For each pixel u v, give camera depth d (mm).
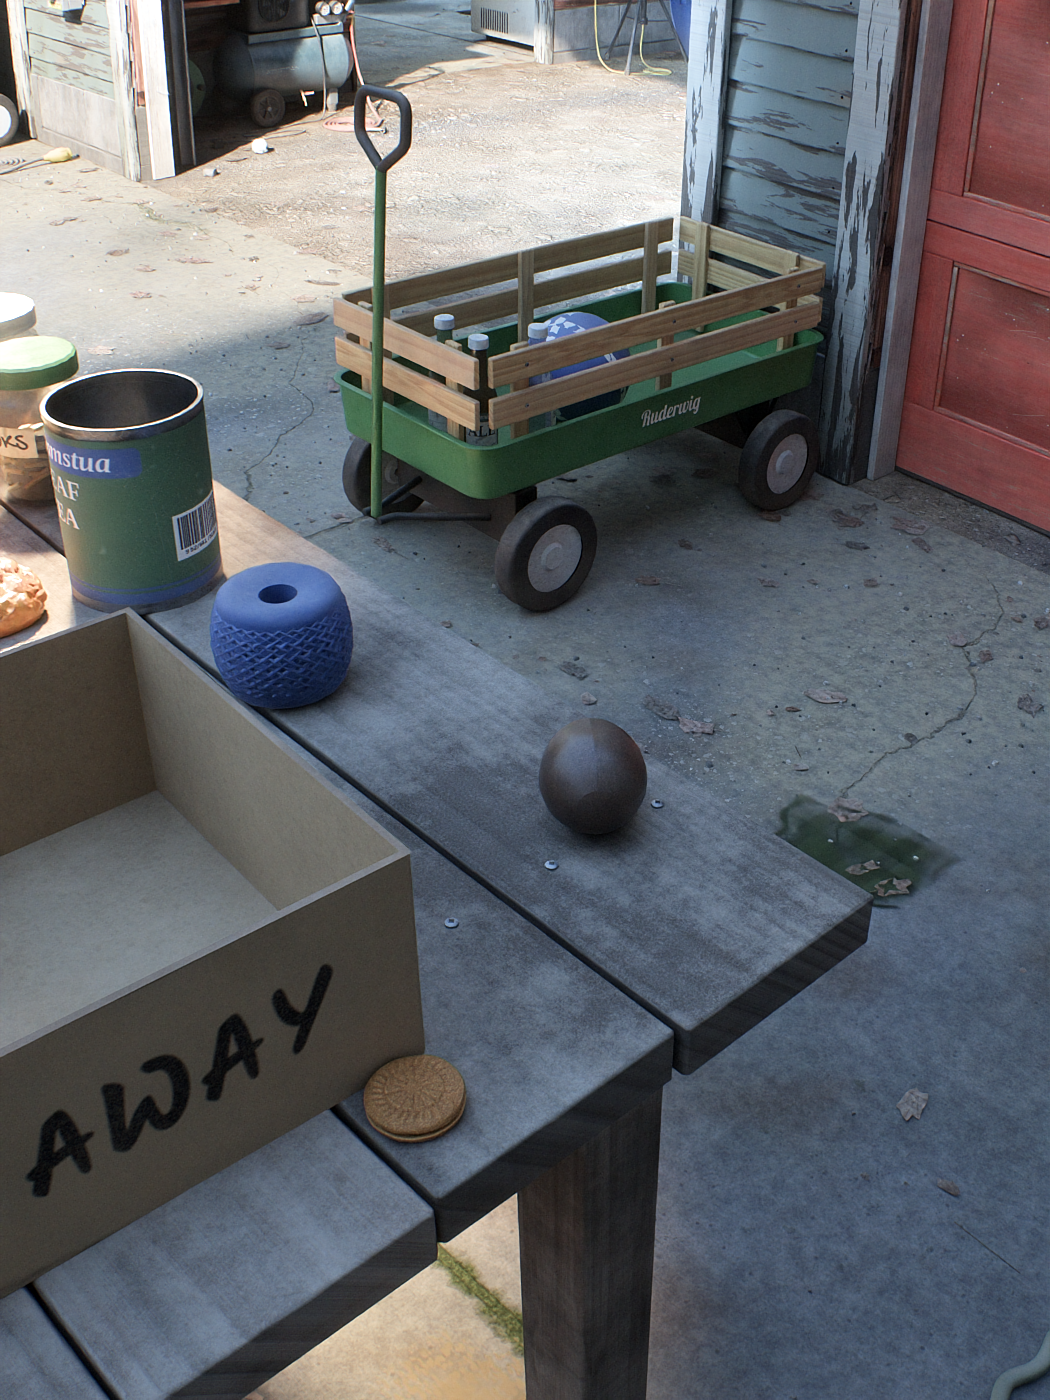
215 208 4493
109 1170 566
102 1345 541
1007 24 2612
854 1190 1603
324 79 5519
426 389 2398
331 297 3861
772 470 2910
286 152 5134
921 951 1934
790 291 2770
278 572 912
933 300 2941
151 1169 583
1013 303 2830
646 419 2619
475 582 2652
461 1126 650
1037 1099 1731
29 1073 518
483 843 814
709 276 3042
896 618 2652
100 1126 554
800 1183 1607
